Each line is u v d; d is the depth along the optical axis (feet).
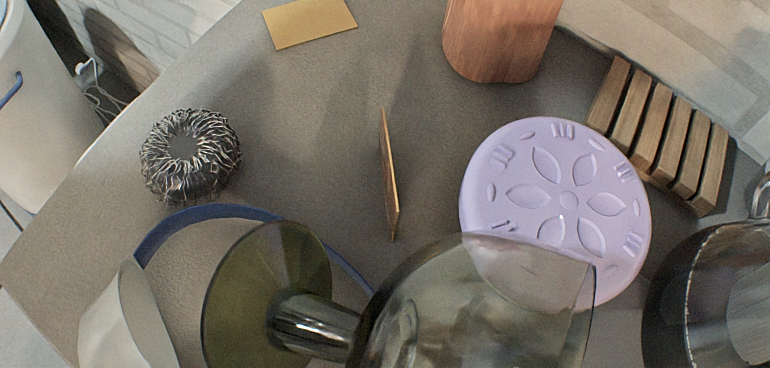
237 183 1.118
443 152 1.166
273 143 1.167
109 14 3.455
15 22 2.555
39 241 1.032
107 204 1.084
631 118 1.137
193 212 0.980
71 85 3.427
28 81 2.784
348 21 1.342
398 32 1.335
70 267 1.008
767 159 1.044
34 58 2.803
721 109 1.165
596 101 1.157
